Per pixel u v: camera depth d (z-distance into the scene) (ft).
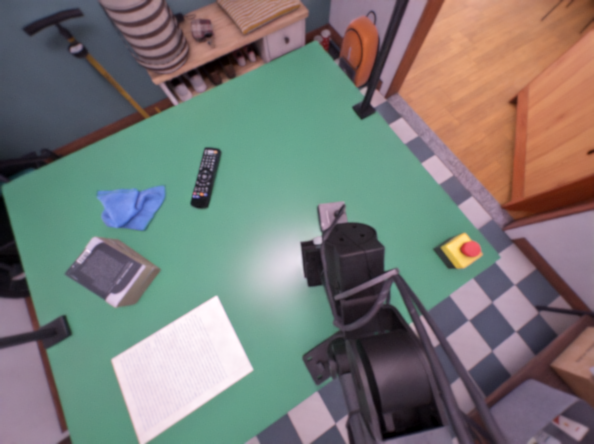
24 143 4.153
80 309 1.683
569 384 2.926
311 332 1.640
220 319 1.663
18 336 1.400
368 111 2.116
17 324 3.486
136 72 4.169
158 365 1.582
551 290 4.028
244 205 1.906
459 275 1.748
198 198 1.853
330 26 5.449
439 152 4.789
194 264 1.773
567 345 3.093
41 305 1.691
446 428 0.462
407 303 0.450
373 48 4.284
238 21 3.626
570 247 3.481
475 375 3.671
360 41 4.181
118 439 1.468
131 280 1.548
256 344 1.619
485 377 3.663
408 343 0.541
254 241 1.822
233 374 1.567
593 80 3.384
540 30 5.744
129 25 2.846
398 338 0.562
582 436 2.384
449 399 0.302
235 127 2.116
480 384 3.636
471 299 3.988
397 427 0.589
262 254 1.793
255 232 1.842
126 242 1.820
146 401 1.524
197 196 1.849
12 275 3.497
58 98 3.869
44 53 3.335
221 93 2.223
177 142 2.072
